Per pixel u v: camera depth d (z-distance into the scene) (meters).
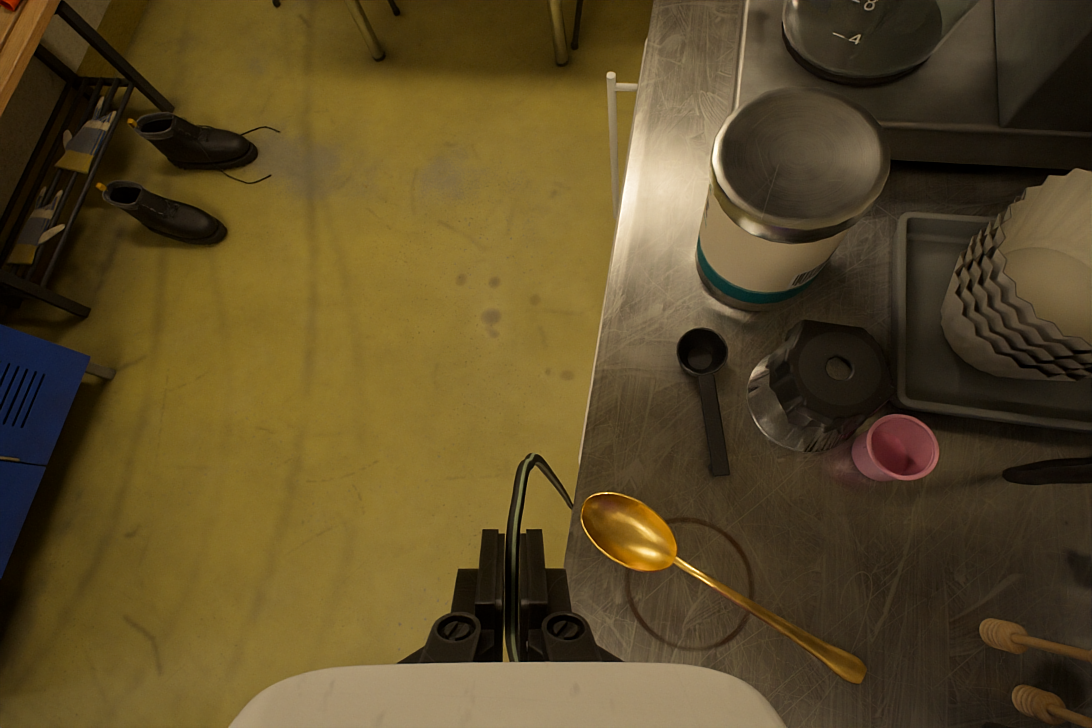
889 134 0.515
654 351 0.536
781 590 0.463
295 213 1.770
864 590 0.454
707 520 0.486
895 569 0.456
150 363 1.687
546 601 0.150
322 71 1.926
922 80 0.513
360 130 1.829
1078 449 0.462
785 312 0.529
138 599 1.482
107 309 1.767
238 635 1.418
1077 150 0.495
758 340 0.525
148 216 1.698
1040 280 0.445
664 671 0.111
